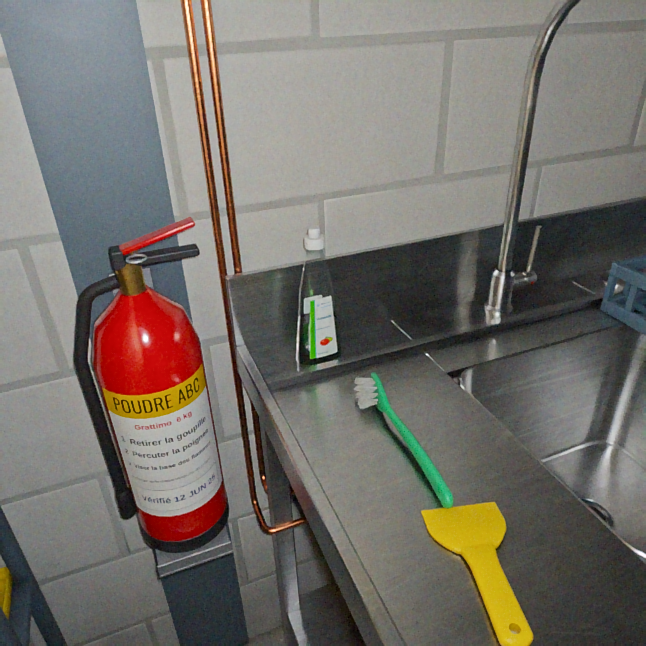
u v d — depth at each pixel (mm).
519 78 932
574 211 1079
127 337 712
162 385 742
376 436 757
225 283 882
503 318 992
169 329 734
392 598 551
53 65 672
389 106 867
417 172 943
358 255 935
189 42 705
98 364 739
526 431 1020
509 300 1033
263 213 873
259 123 804
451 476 689
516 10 873
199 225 842
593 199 1129
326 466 711
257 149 820
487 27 868
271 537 1244
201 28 719
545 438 1052
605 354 1009
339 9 772
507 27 881
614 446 1102
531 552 591
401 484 680
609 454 1084
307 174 869
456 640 513
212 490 889
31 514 974
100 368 737
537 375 962
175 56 724
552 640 510
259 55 761
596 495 997
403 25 817
